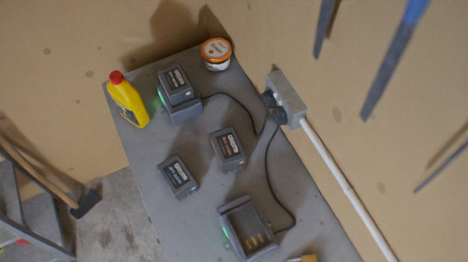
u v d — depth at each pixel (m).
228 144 1.069
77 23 1.178
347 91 0.703
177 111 1.137
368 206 0.813
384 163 0.679
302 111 0.914
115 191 2.019
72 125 1.589
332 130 0.836
